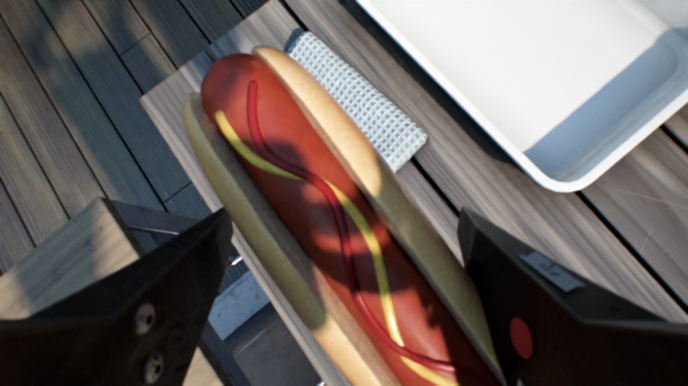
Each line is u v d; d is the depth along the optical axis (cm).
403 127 37.2
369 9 36.8
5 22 154.9
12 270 39.5
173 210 130.4
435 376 10.4
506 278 9.6
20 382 5.5
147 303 8.3
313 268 11.4
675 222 33.8
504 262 9.6
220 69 10.8
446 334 10.6
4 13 154.3
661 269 33.3
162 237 47.8
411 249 10.6
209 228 10.9
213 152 10.7
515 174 36.3
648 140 35.3
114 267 38.1
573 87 36.7
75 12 149.9
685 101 31.6
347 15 41.4
